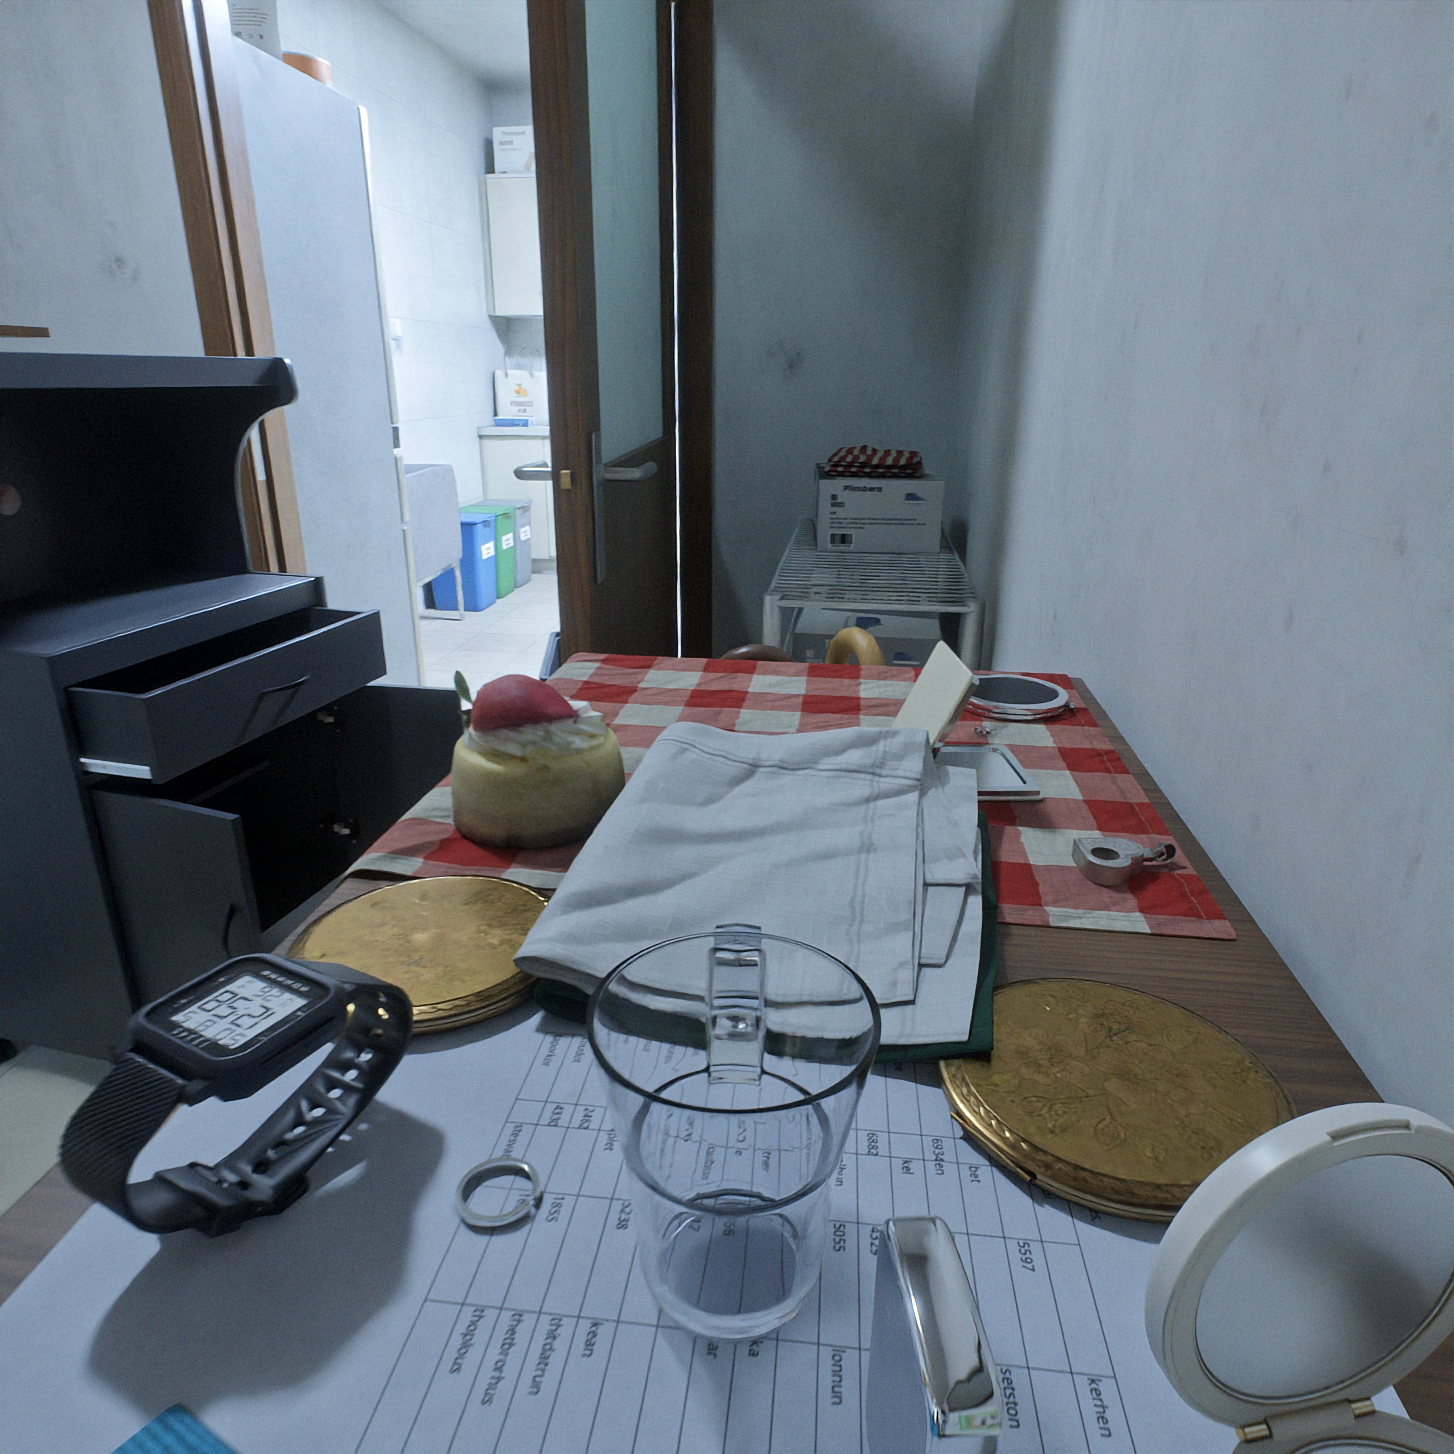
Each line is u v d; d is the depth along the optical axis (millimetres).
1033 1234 235
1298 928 366
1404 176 319
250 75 2169
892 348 1915
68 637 1440
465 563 4736
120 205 2023
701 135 1824
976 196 1644
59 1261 226
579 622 1183
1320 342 373
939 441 1962
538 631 4466
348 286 2622
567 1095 279
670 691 631
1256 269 438
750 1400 196
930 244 1845
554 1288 220
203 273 2034
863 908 343
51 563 1738
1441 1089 276
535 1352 206
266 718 1576
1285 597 391
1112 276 696
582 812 424
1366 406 336
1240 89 468
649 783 407
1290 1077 288
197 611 1600
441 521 4264
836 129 1802
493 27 4449
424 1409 194
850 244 1864
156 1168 253
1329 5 379
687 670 675
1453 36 296
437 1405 195
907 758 439
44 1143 1493
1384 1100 304
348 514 2682
